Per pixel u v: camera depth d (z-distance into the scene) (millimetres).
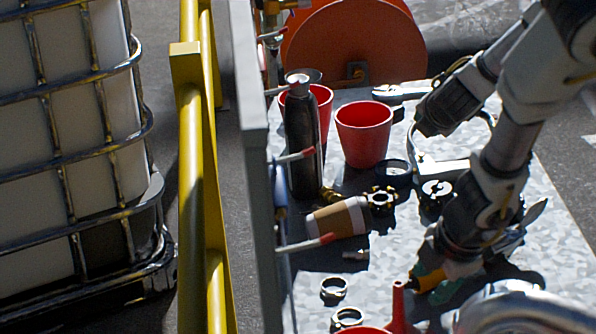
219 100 4125
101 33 2712
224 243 2535
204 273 1724
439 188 1850
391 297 1640
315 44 2369
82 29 2679
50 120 2726
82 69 2727
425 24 4672
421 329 1569
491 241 1296
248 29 1171
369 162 1965
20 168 2775
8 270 2896
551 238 1736
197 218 1847
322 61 2390
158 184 3035
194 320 1597
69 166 2835
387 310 1614
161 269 3086
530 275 1657
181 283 1691
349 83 2341
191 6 2698
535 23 1071
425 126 1693
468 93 1573
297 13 2457
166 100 4252
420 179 1894
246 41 1144
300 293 1669
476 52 4381
